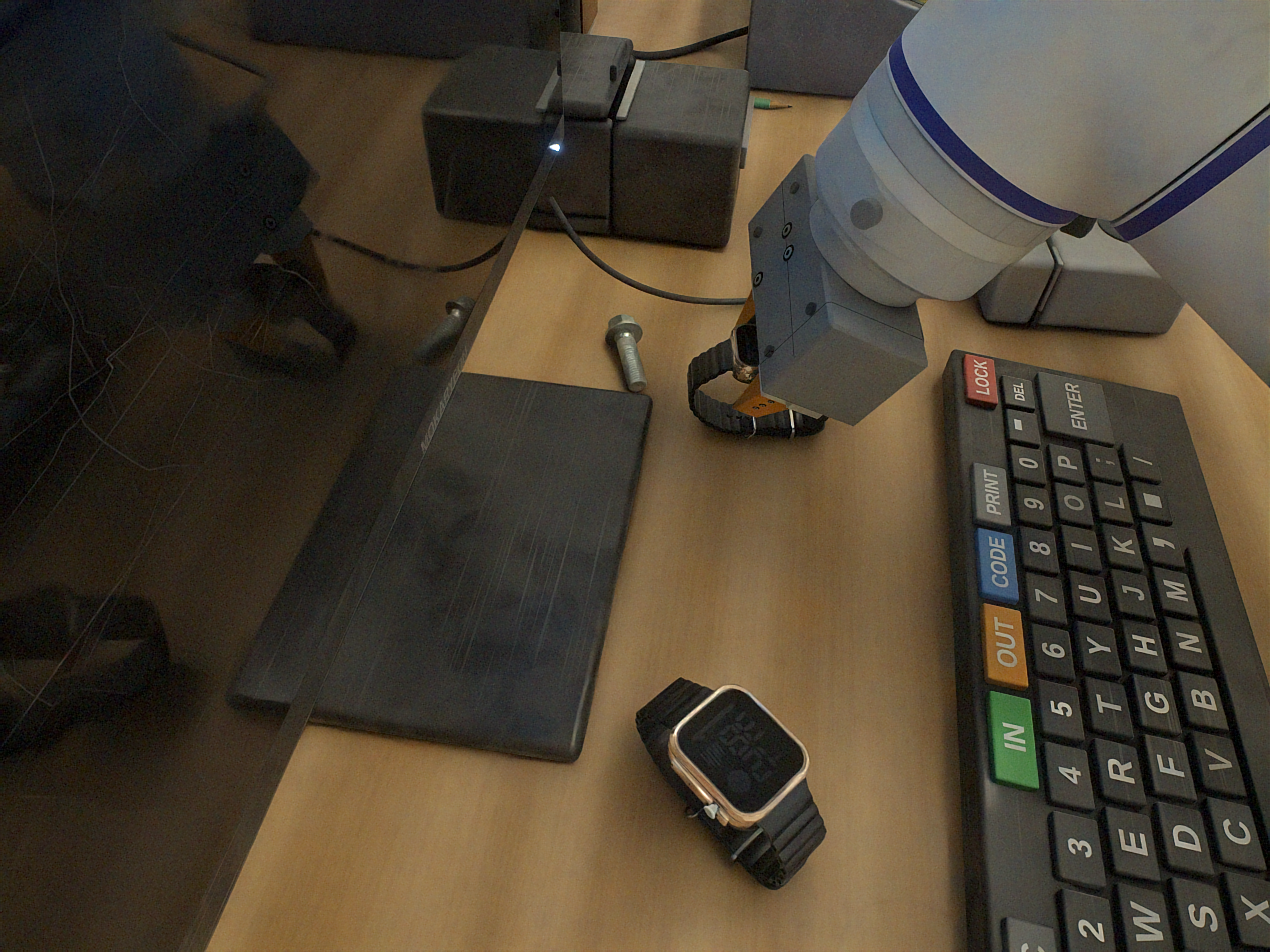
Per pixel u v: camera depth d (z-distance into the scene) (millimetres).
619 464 456
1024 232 325
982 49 288
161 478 181
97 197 153
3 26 130
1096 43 267
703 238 603
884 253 342
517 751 354
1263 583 433
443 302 344
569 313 559
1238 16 249
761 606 413
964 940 319
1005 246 331
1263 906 313
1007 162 300
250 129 197
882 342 364
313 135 225
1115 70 268
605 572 409
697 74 611
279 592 240
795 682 387
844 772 360
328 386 253
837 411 400
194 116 177
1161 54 259
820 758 364
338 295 252
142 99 161
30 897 160
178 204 175
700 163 562
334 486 266
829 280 368
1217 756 351
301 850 332
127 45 156
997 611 387
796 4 723
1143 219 292
